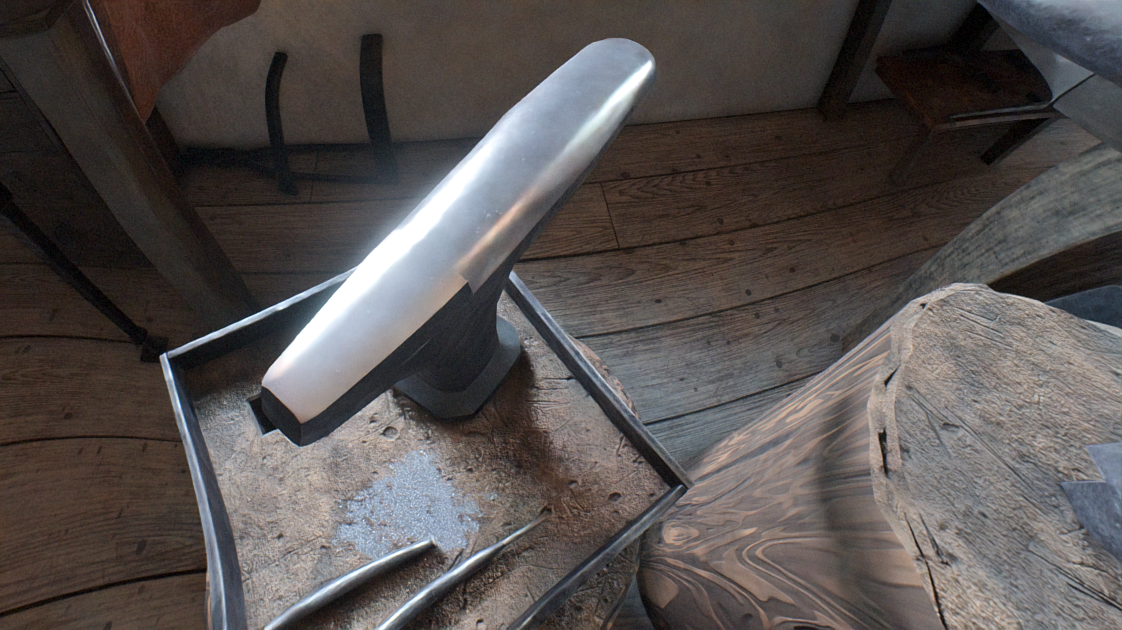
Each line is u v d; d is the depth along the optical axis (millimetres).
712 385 906
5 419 816
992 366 274
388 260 246
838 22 1287
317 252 1177
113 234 1017
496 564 240
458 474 286
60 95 522
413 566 239
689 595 458
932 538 215
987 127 1410
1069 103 468
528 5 1187
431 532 254
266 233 1213
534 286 1112
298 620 215
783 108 1501
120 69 727
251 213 1256
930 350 282
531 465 290
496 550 241
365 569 231
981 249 594
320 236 1211
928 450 240
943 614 206
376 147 1243
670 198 1279
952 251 652
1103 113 439
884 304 806
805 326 974
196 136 1360
